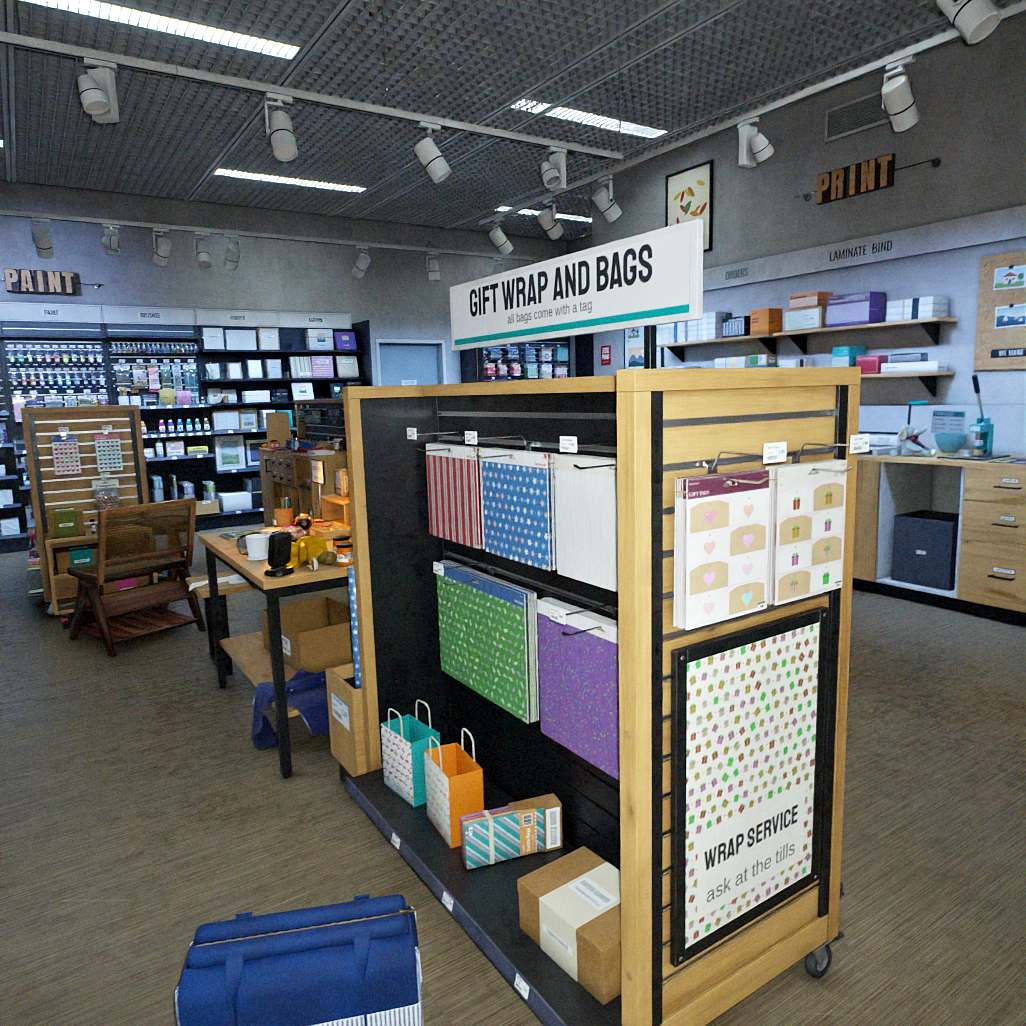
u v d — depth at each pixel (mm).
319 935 1354
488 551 2090
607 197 5021
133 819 2478
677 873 1371
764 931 1571
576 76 5232
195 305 8230
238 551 3085
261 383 8642
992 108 4530
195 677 3738
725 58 4989
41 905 2064
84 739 3081
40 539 4787
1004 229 4519
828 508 1461
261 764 2826
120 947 1896
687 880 1392
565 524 1773
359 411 2256
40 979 1798
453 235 9856
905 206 5025
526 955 1602
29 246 7347
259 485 8275
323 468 3599
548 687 1909
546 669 1907
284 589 2638
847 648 1607
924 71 4833
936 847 2204
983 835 2256
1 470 7047
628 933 1359
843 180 5238
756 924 1556
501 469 1986
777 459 1213
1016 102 4422
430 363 10002
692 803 1375
